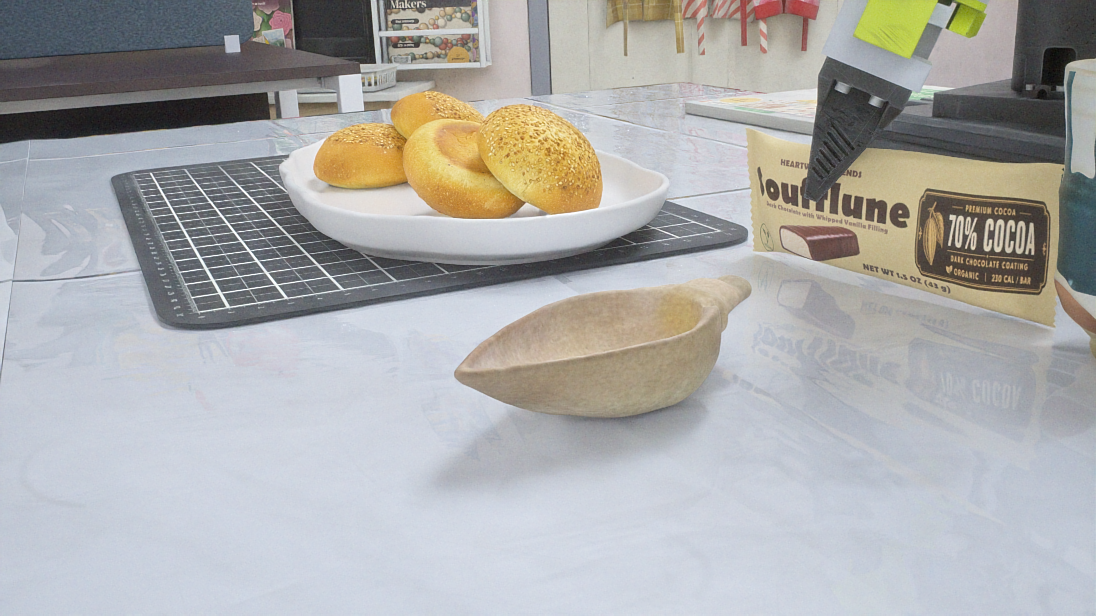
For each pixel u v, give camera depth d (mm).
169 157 915
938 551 256
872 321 422
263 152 920
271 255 553
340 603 246
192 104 2298
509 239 492
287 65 1848
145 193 739
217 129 1084
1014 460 301
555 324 359
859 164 451
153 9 2219
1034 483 287
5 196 761
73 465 323
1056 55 675
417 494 296
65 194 764
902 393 351
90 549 274
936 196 423
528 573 255
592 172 547
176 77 1721
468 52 3097
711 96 1181
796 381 365
